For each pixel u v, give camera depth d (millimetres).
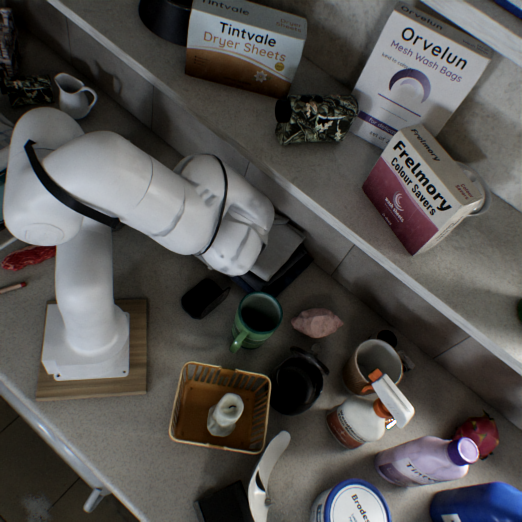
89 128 1163
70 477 1537
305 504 839
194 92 681
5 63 1125
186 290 1000
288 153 665
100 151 434
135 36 713
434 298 600
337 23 725
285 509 827
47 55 1257
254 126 676
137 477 795
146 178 468
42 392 810
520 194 709
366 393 928
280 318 898
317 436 908
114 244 1013
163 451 826
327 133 665
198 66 681
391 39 593
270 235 1029
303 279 1089
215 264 613
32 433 1575
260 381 936
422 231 589
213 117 664
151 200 479
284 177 639
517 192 710
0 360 836
